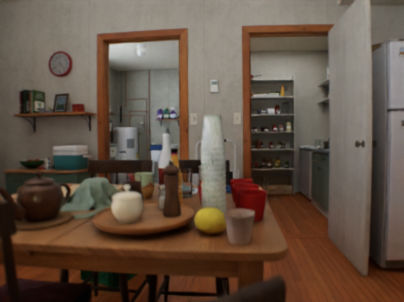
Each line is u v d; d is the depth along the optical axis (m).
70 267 0.764
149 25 2.752
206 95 2.736
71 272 2.010
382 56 1.952
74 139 2.863
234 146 2.704
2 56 2.894
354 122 2.062
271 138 4.995
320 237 2.704
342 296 1.674
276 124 4.977
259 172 5.036
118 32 2.764
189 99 2.751
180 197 1.028
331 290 1.749
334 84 2.486
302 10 2.629
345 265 2.092
